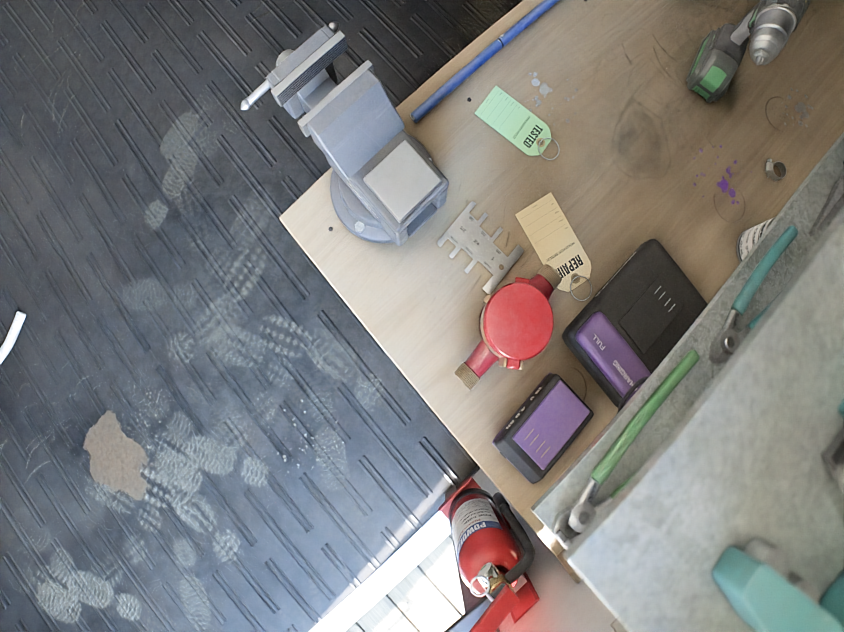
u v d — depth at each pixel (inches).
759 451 9.91
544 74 28.83
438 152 28.25
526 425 24.61
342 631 58.34
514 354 22.45
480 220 27.70
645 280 25.48
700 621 9.51
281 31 67.32
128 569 59.11
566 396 24.76
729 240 27.75
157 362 62.18
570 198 27.97
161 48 67.23
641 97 28.71
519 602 25.95
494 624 21.04
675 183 28.11
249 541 59.74
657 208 27.94
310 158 65.11
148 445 60.98
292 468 60.81
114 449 60.85
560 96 28.67
